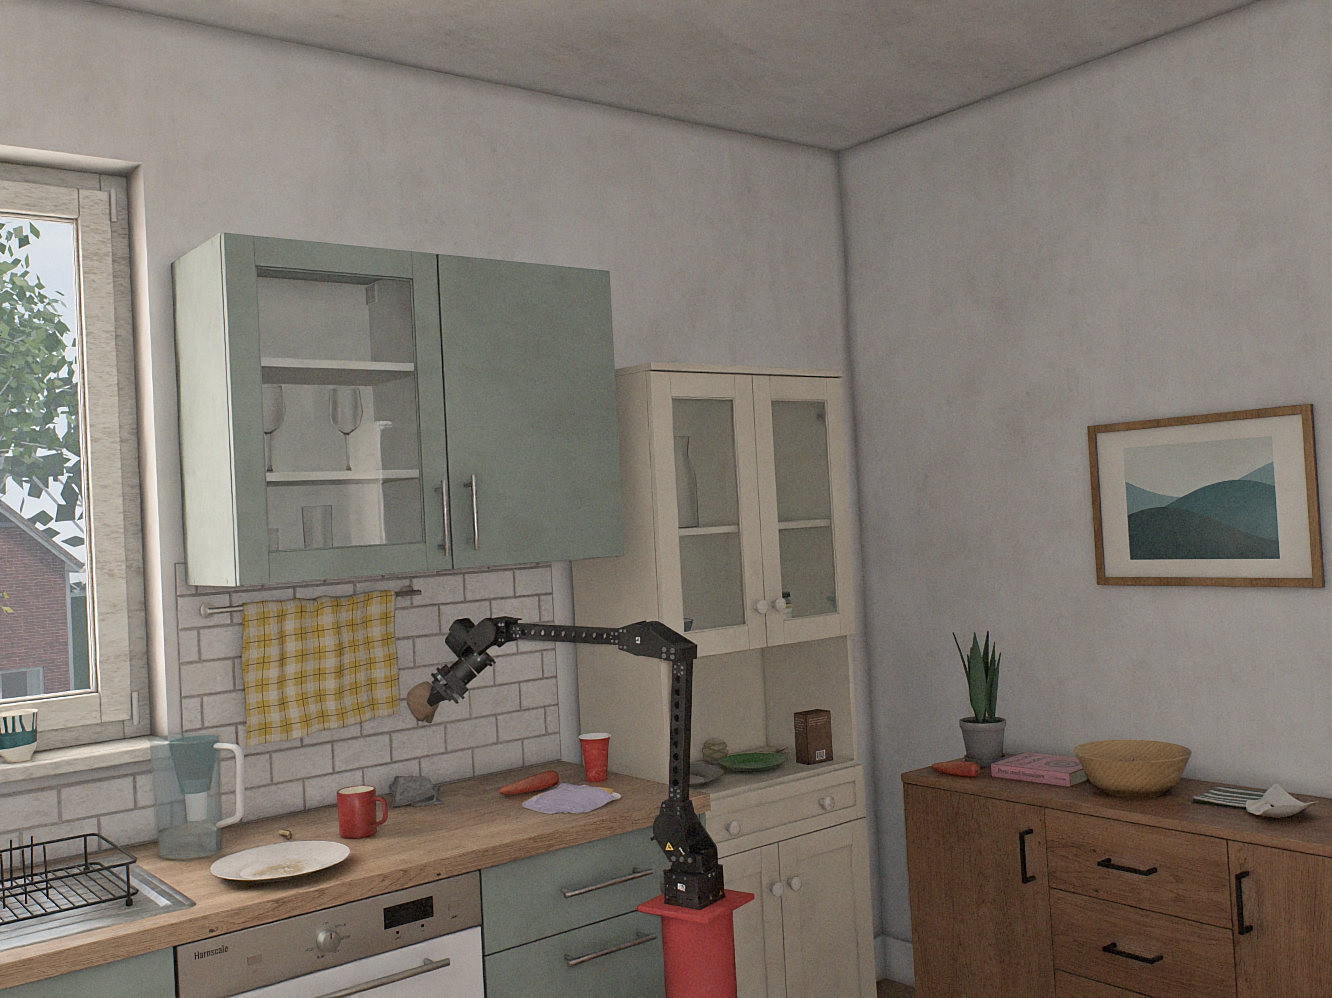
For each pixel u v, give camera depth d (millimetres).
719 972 2500
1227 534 3134
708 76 3361
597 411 3058
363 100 3085
